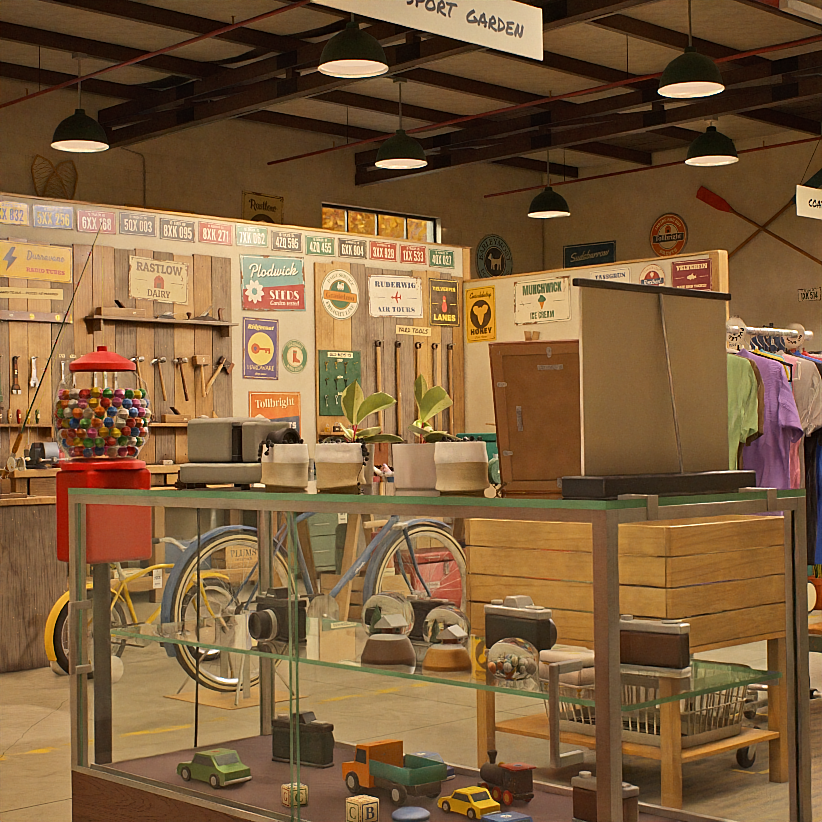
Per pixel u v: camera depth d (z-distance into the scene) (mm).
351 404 2847
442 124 14531
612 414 2158
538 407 2292
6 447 9658
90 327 10117
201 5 12305
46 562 7049
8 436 9669
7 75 14145
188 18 12637
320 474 2532
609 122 15265
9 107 14856
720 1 12432
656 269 11217
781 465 4902
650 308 2227
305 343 11465
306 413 11456
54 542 7081
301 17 12685
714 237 18462
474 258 19505
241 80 13810
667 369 2253
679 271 11066
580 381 2116
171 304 10583
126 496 2820
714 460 2333
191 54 13805
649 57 14154
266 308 11201
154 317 10426
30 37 12955
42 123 15110
